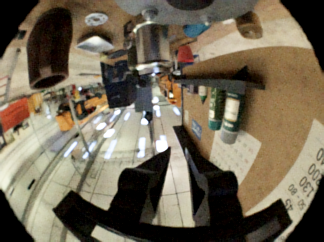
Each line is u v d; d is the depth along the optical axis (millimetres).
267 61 135
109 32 250
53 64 95
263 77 170
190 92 615
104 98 14871
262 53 140
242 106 241
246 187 244
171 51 622
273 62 116
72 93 9716
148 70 271
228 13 67
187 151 104
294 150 82
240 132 310
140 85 429
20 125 1425
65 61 125
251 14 54
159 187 81
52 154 7666
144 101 3187
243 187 261
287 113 109
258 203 159
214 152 515
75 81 5125
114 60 672
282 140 127
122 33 286
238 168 311
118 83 1743
